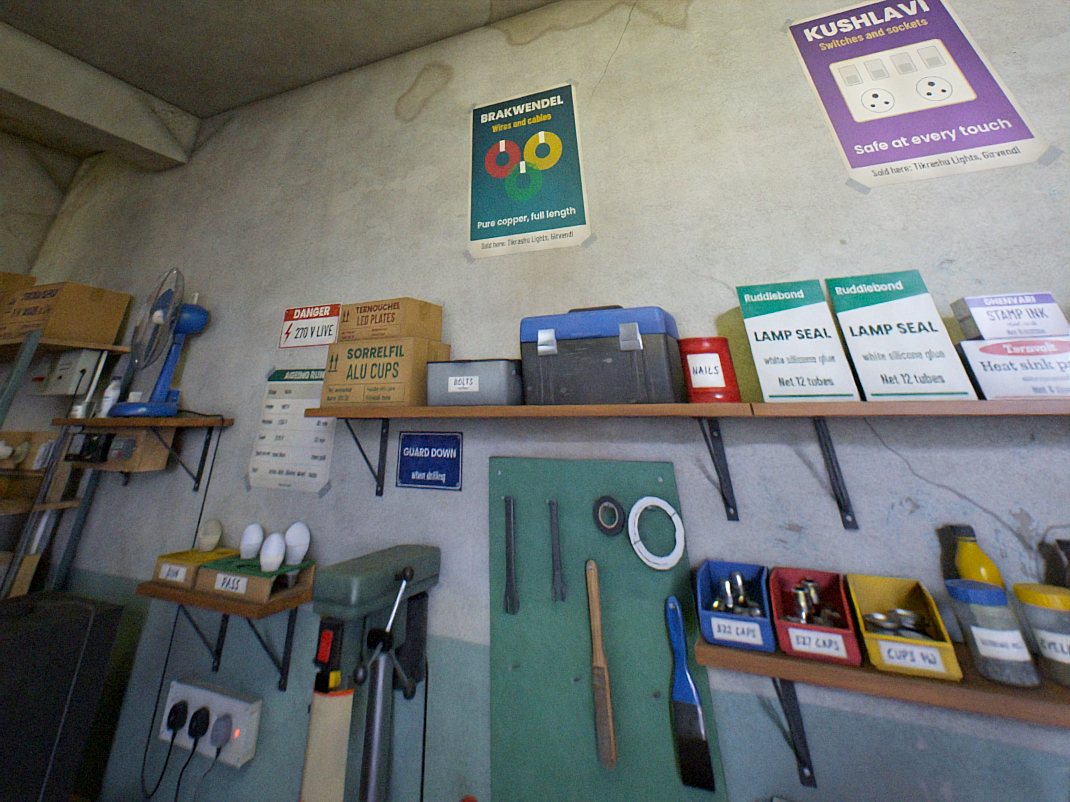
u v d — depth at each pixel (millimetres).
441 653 1133
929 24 1311
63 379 1876
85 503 1765
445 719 1076
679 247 1323
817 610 889
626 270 1355
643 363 1064
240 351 1820
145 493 1706
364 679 879
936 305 1044
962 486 911
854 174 1224
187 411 1733
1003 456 906
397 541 1285
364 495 1377
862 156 1234
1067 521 842
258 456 1580
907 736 811
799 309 988
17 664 1139
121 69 2332
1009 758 762
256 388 1710
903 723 818
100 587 1608
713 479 1069
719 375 1003
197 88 2465
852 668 741
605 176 1513
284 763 1165
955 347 924
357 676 879
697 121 1467
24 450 1833
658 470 1108
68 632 1224
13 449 1818
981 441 927
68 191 3013
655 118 1531
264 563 1230
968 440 934
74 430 1829
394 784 1062
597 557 1083
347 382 1341
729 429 1097
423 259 1660
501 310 1457
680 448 1119
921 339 887
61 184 2998
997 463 906
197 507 1591
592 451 1190
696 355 1032
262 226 2091
